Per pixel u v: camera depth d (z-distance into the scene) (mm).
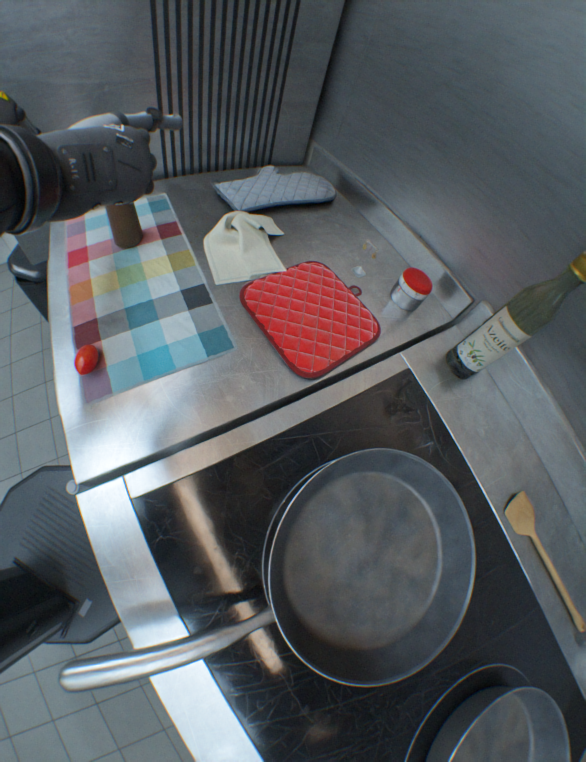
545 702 189
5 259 1361
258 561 271
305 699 205
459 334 492
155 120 192
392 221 545
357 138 532
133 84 359
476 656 243
